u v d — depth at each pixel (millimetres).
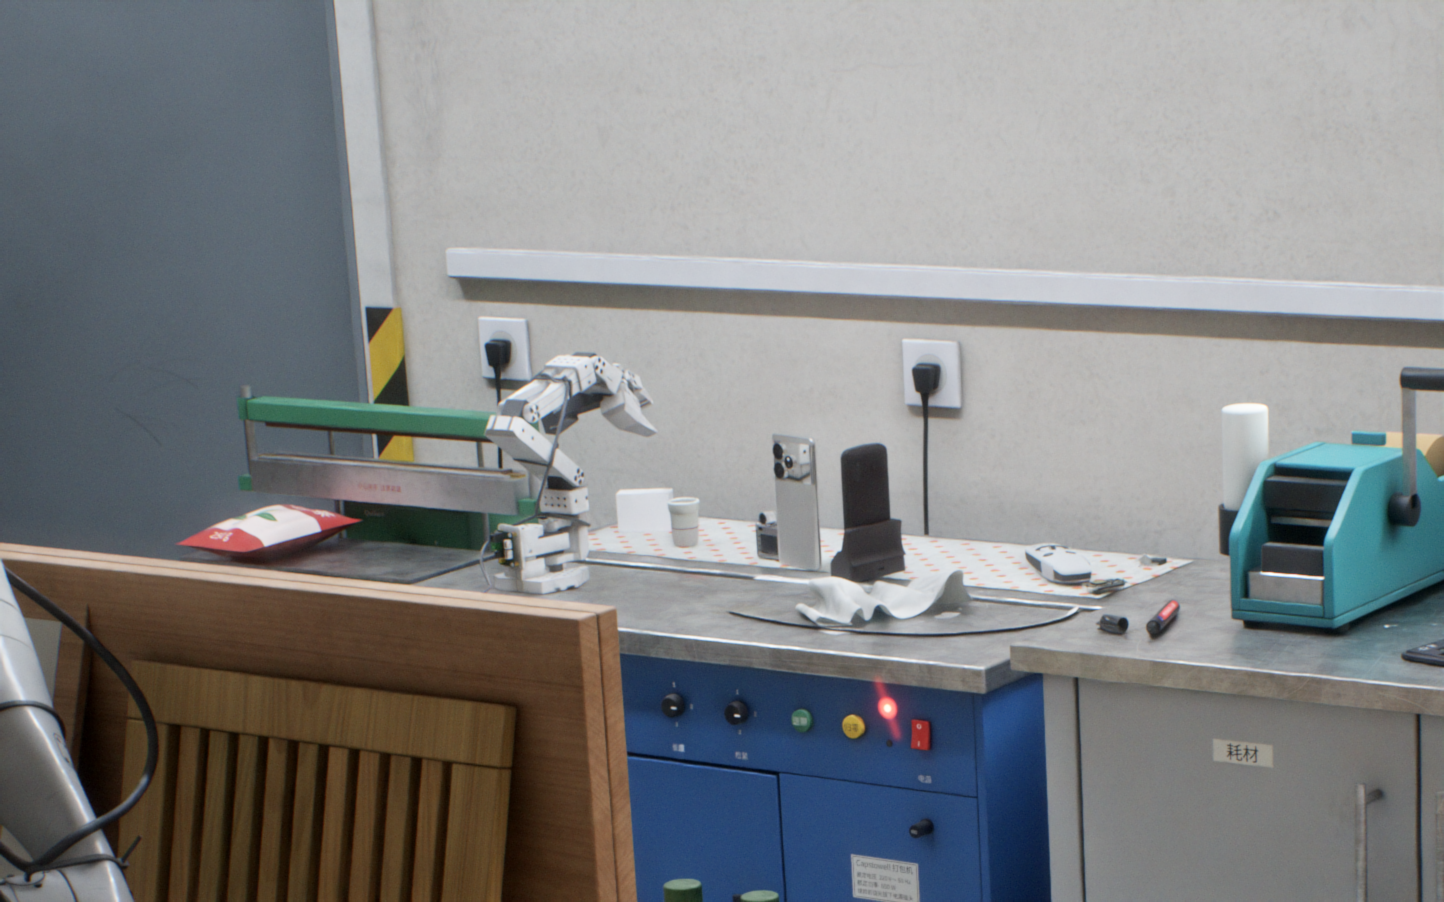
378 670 2217
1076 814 4129
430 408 5040
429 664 2194
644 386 5161
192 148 5636
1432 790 3875
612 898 2179
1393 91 4429
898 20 4782
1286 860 3995
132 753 2312
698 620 4456
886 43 4801
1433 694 3811
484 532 5071
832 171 4897
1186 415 4699
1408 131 4432
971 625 4360
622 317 5151
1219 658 3975
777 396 5041
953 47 4747
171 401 5797
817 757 4333
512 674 2160
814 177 4916
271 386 5673
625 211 5101
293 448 5681
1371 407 4553
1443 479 4208
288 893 2247
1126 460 4764
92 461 5927
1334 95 4472
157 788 2301
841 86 4855
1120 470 4773
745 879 4440
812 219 4935
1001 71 4717
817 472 5037
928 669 4201
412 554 5011
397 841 2199
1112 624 4109
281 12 5469
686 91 4993
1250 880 4026
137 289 5775
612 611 2147
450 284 5306
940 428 4909
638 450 5196
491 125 5191
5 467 6040
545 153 5151
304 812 2238
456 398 5354
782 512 4698
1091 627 4141
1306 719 3936
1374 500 4077
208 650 2291
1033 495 4856
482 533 5099
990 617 4394
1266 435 4140
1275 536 4141
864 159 4865
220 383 5730
